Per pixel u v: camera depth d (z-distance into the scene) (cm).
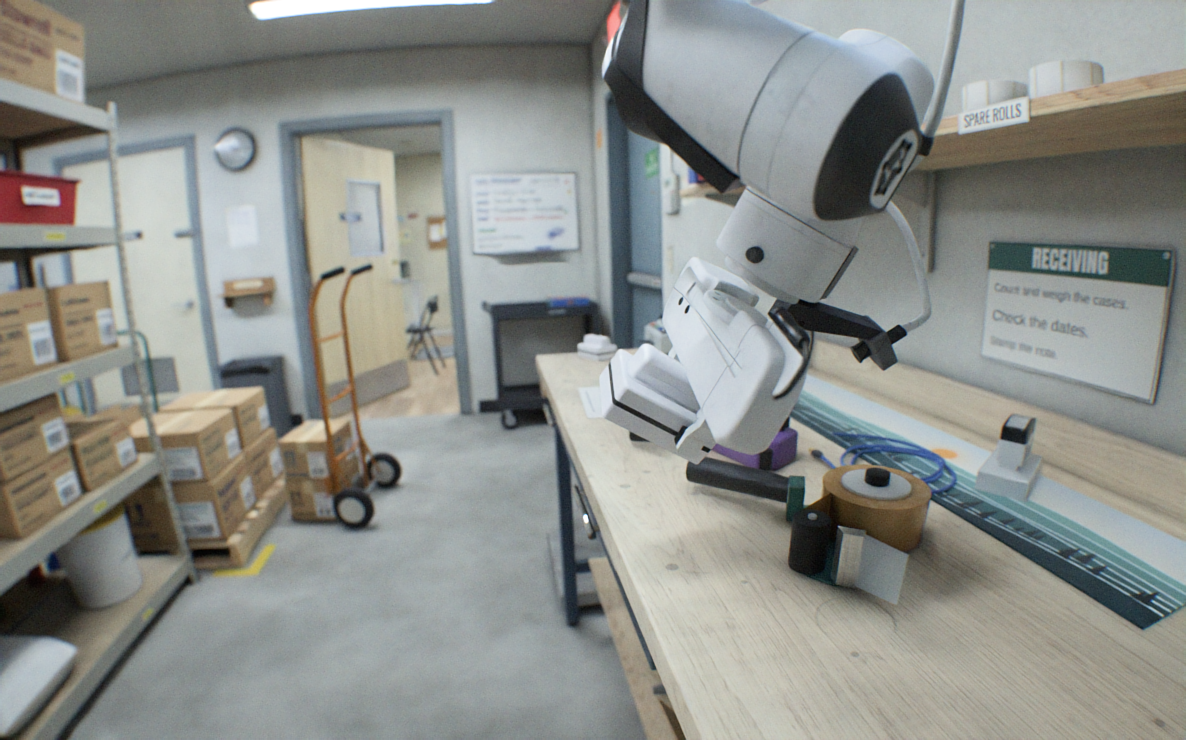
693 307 45.9
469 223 379.9
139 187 328.9
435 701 139.3
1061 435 63.3
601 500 64.7
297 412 387.9
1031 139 52.9
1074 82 45.0
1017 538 48.3
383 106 350.3
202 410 220.1
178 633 158.5
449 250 381.8
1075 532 47.6
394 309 473.3
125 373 355.6
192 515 195.1
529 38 347.3
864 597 43.1
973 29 70.5
